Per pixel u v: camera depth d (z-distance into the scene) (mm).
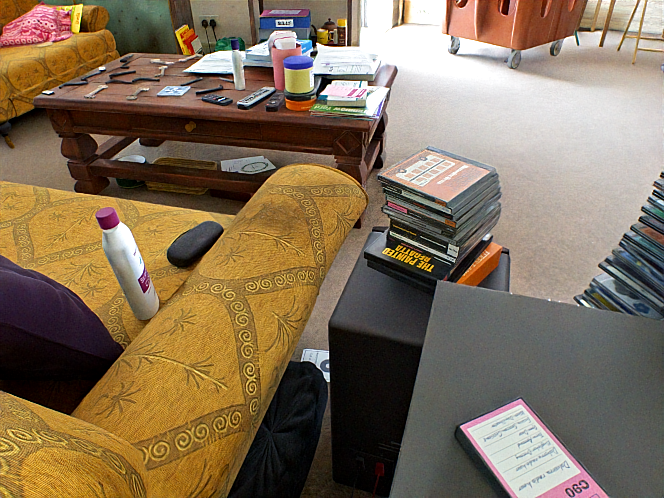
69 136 1904
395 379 761
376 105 1589
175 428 529
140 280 818
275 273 764
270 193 938
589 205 1947
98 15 3054
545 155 2330
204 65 2037
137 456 486
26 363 578
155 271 975
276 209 884
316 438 1068
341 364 781
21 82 2437
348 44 3297
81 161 1973
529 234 1785
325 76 1893
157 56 2234
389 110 2846
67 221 1148
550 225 1832
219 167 2270
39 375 643
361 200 1024
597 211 1909
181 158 2164
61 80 2705
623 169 2204
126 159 2157
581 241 1744
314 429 1041
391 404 802
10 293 527
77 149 1926
